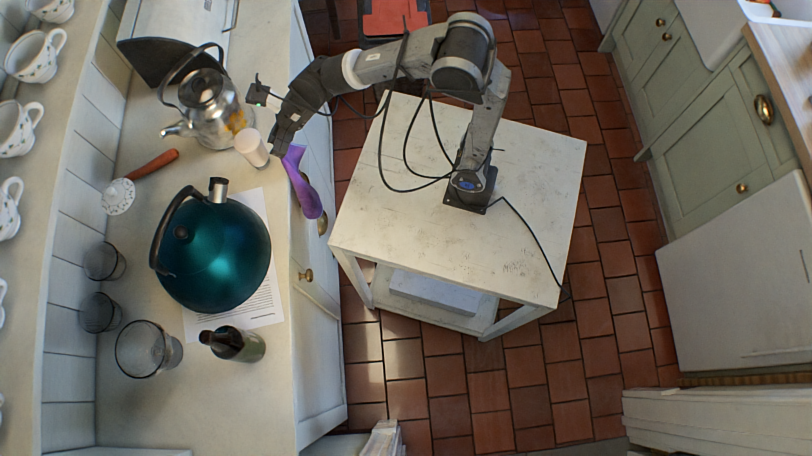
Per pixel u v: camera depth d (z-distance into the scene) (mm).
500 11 2204
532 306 890
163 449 788
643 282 1753
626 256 1789
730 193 1308
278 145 771
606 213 1850
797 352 999
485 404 1628
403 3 1595
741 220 1213
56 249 764
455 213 914
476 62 523
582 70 2084
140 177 970
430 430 1612
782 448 779
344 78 624
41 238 534
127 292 893
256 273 861
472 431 1607
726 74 1245
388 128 979
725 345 1316
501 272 874
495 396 1636
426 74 566
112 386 831
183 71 1013
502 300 1748
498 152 955
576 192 923
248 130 879
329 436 1440
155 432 803
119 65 1013
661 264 1698
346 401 1652
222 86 864
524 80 2073
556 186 928
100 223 919
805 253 966
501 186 931
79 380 783
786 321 1042
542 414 1609
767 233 1105
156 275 903
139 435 801
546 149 955
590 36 2149
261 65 1063
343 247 898
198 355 851
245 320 871
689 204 1555
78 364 788
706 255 1403
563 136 965
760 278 1144
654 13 1605
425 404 1634
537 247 888
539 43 2135
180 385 832
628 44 1849
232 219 828
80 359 797
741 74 1177
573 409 1611
